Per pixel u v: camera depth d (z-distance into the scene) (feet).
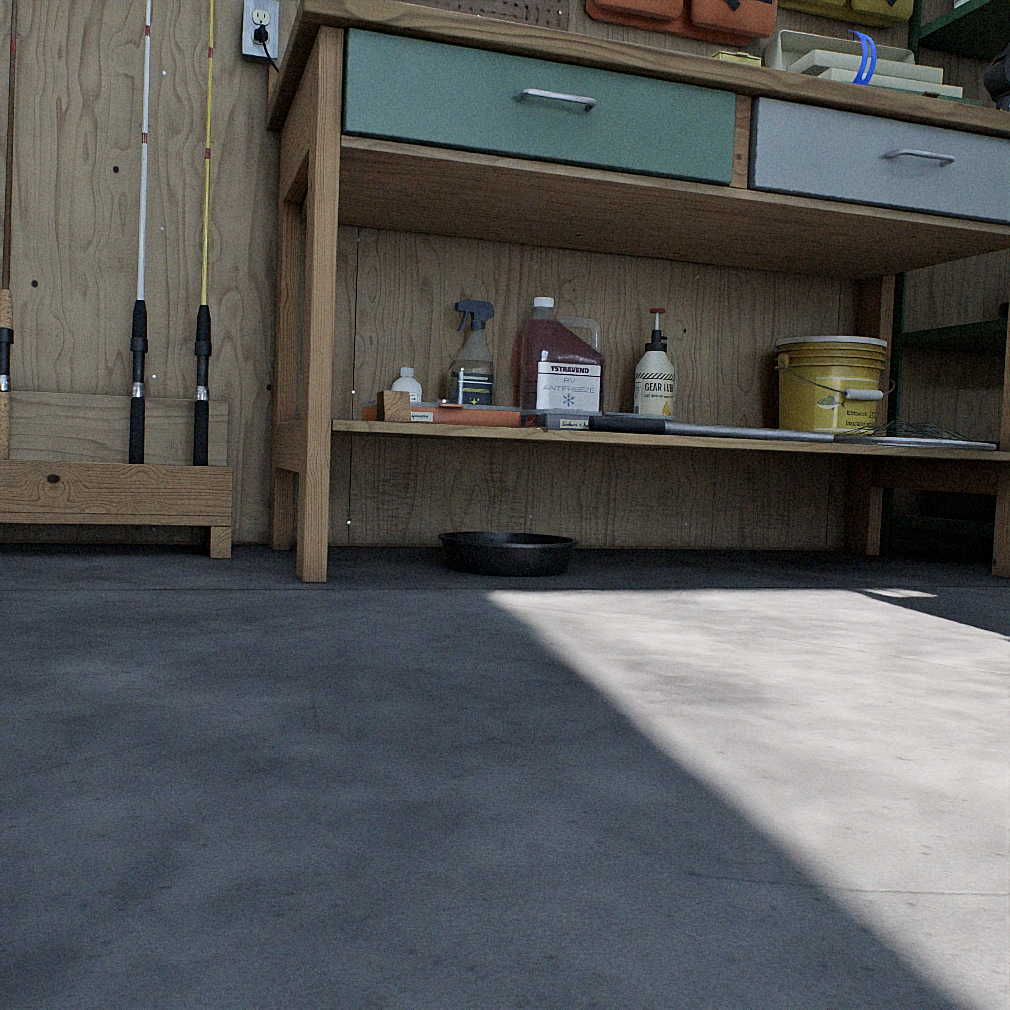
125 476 5.957
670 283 7.828
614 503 7.795
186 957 1.383
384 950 1.426
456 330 7.329
